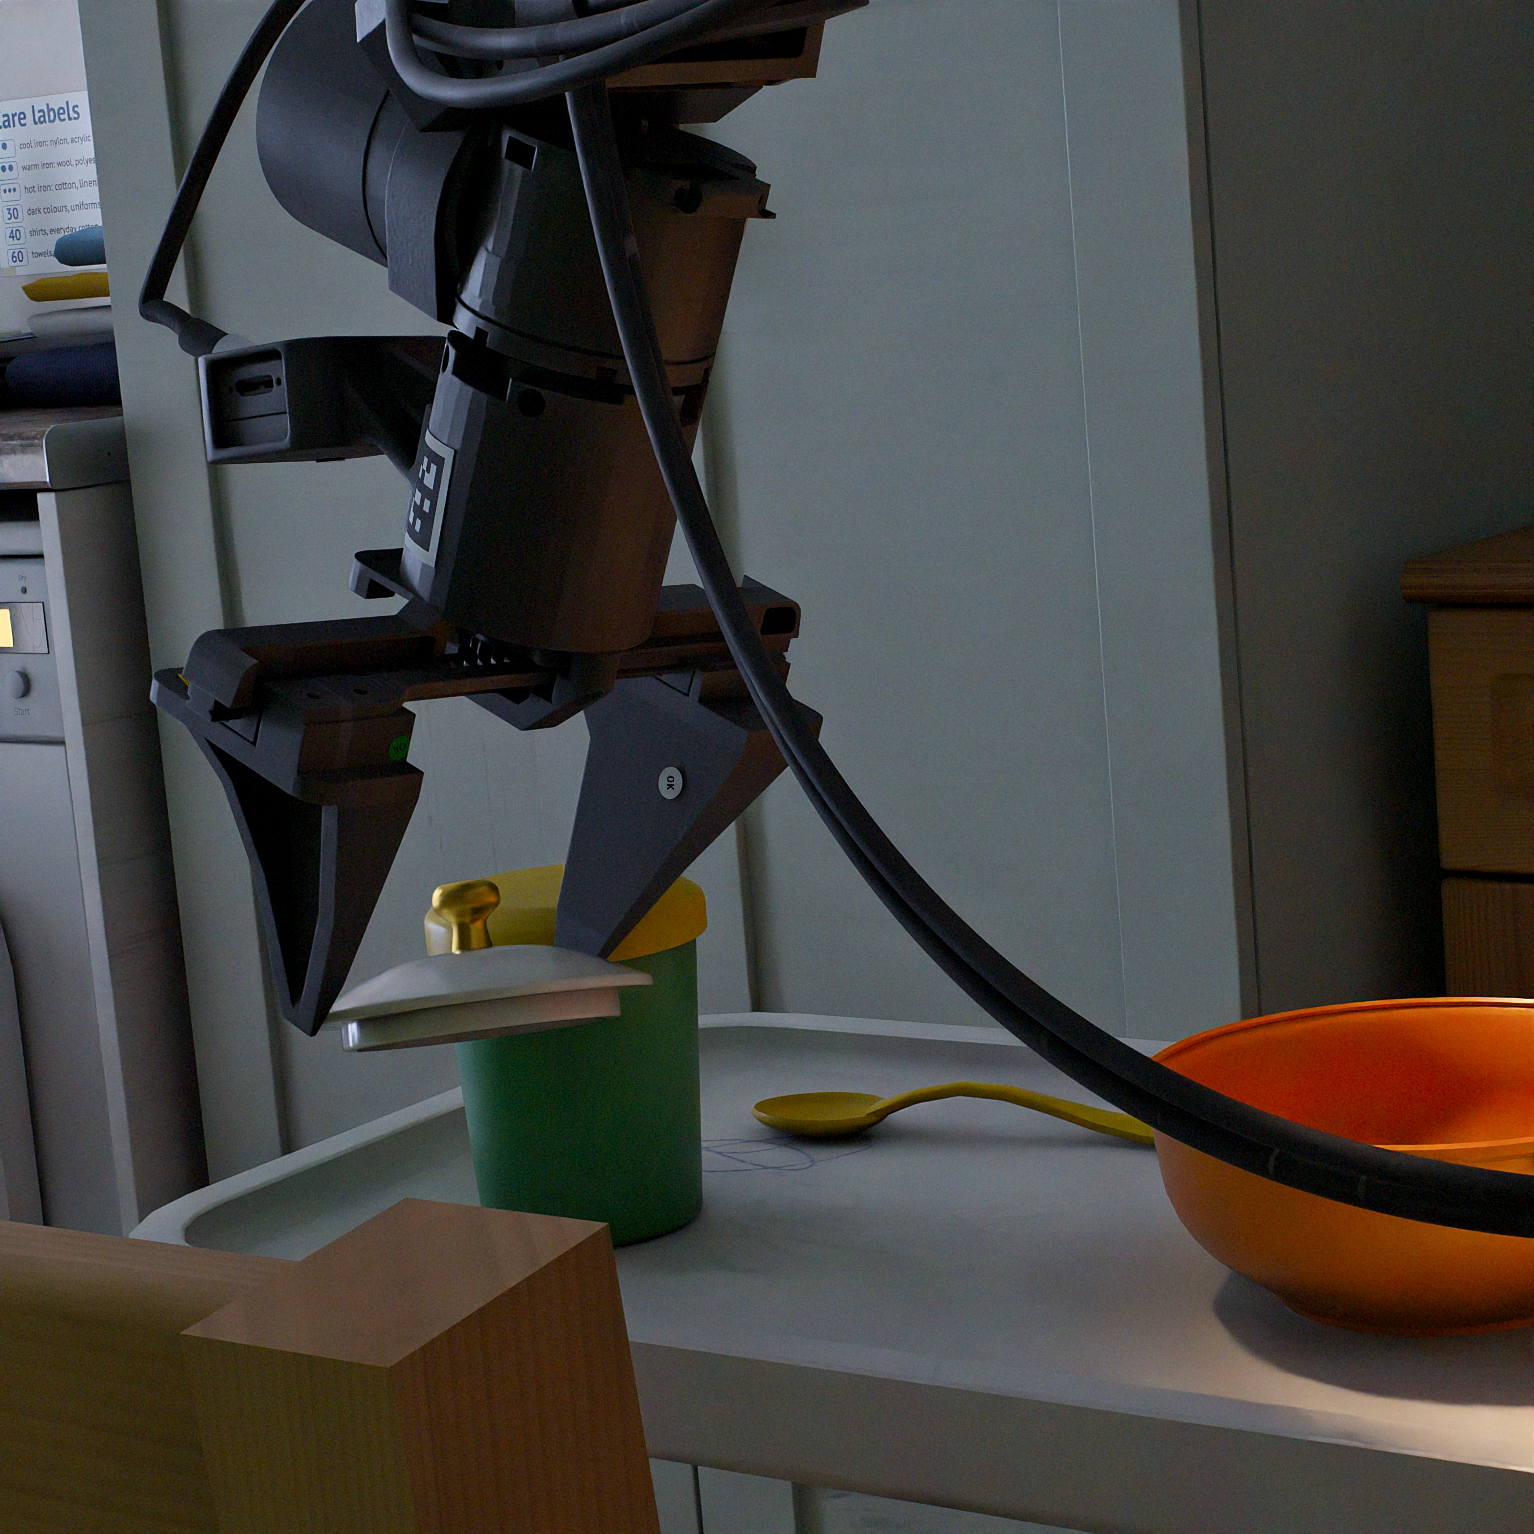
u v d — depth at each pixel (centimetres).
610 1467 36.1
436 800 208.0
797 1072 101.4
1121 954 180.8
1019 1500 69.7
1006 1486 69.8
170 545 216.6
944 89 177.8
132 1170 223.5
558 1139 84.6
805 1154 92.5
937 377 181.2
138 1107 223.6
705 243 71.1
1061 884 182.3
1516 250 199.6
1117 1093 56.8
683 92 73.1
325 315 206.4
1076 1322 76.9
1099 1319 77.0
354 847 71.4
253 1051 220.4
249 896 218.0
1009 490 179.8
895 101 179.7
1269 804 177.5
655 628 79.2
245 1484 34.9
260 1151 221.6
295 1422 34.2
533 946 77.1
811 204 184.0
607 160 65.9
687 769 79.5
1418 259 189.4
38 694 222.5
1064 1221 84.5
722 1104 98.4
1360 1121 82.6
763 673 61.2
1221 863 175.3
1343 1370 72.4
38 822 225.3
